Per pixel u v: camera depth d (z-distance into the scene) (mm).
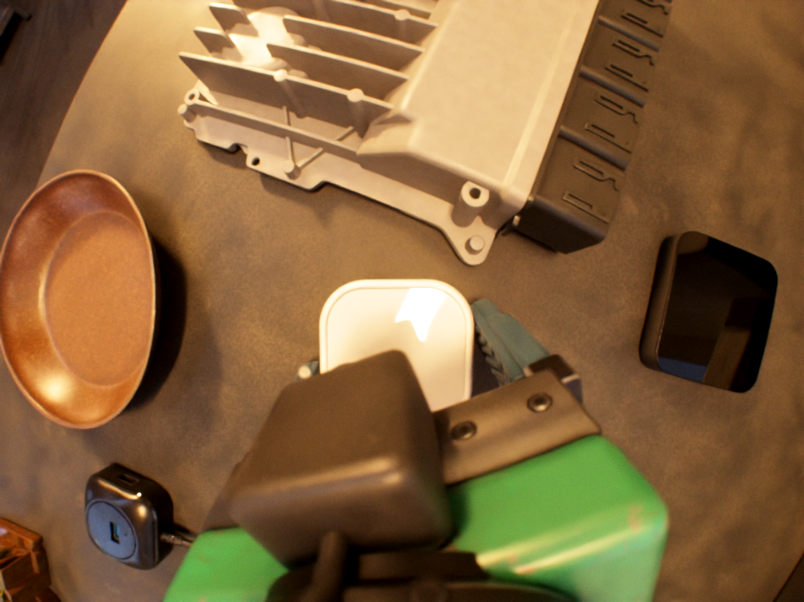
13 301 146
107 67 160
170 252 153
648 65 91
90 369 154
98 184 139
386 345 110
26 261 149
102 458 159
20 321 149
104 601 161
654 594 127
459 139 98
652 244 130
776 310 122
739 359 113
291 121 138
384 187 134
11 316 145
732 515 123
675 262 117
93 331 154
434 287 108
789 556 118
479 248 122
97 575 161
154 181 154
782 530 119
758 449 122
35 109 1236
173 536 143
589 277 133
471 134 98
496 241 137
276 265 147
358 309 111
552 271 135
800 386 119
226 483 61
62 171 162
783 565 118
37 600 157
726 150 124
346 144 123
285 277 146
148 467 155
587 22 91
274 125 126
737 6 122
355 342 111
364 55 118
